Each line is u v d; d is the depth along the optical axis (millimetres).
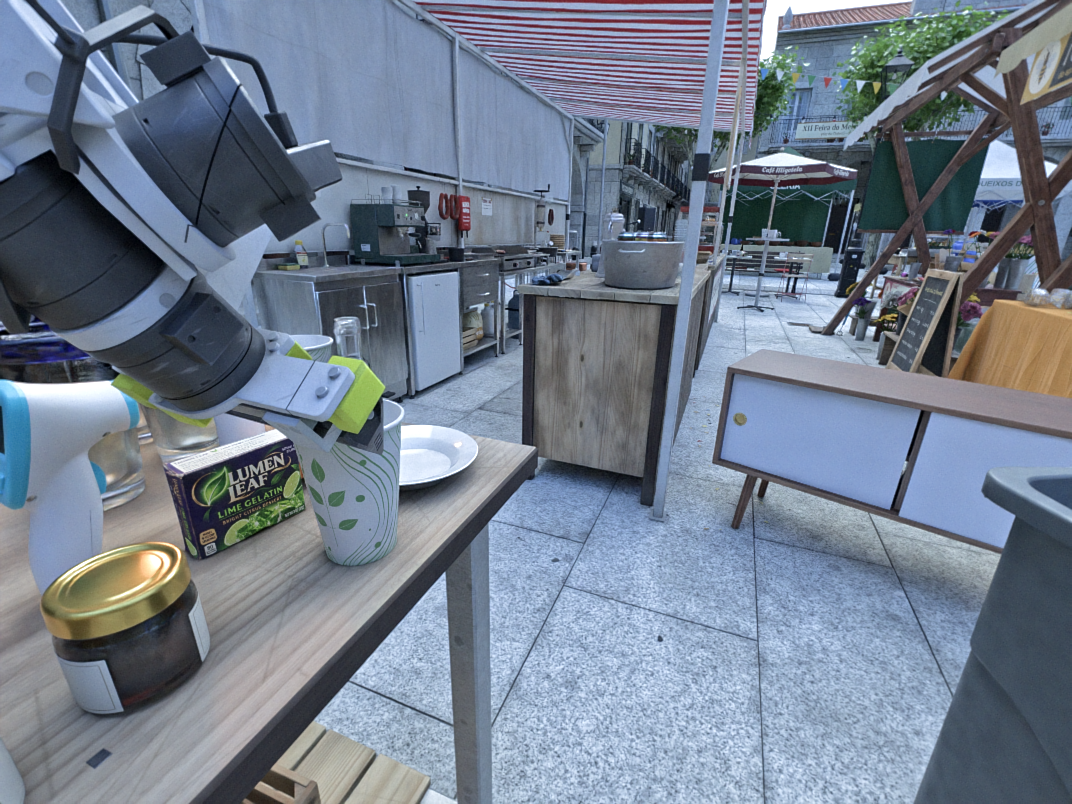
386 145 3262
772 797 990
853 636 1398
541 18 3170
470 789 673
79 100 148
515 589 1552
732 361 4446
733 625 1428
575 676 1252
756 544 1809
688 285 1636
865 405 1513
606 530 1872
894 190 5190
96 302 182
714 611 1480
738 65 3462
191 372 218
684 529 1890
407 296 3035
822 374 1663
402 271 2948
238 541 378
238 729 239
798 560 1724
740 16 2699
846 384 1556
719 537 1845
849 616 1473
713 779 1021
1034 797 438
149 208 168
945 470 1401
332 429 249
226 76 171
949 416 1364
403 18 3224
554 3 2929
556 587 1565
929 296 3128
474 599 556
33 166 156
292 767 782
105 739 232
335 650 285
